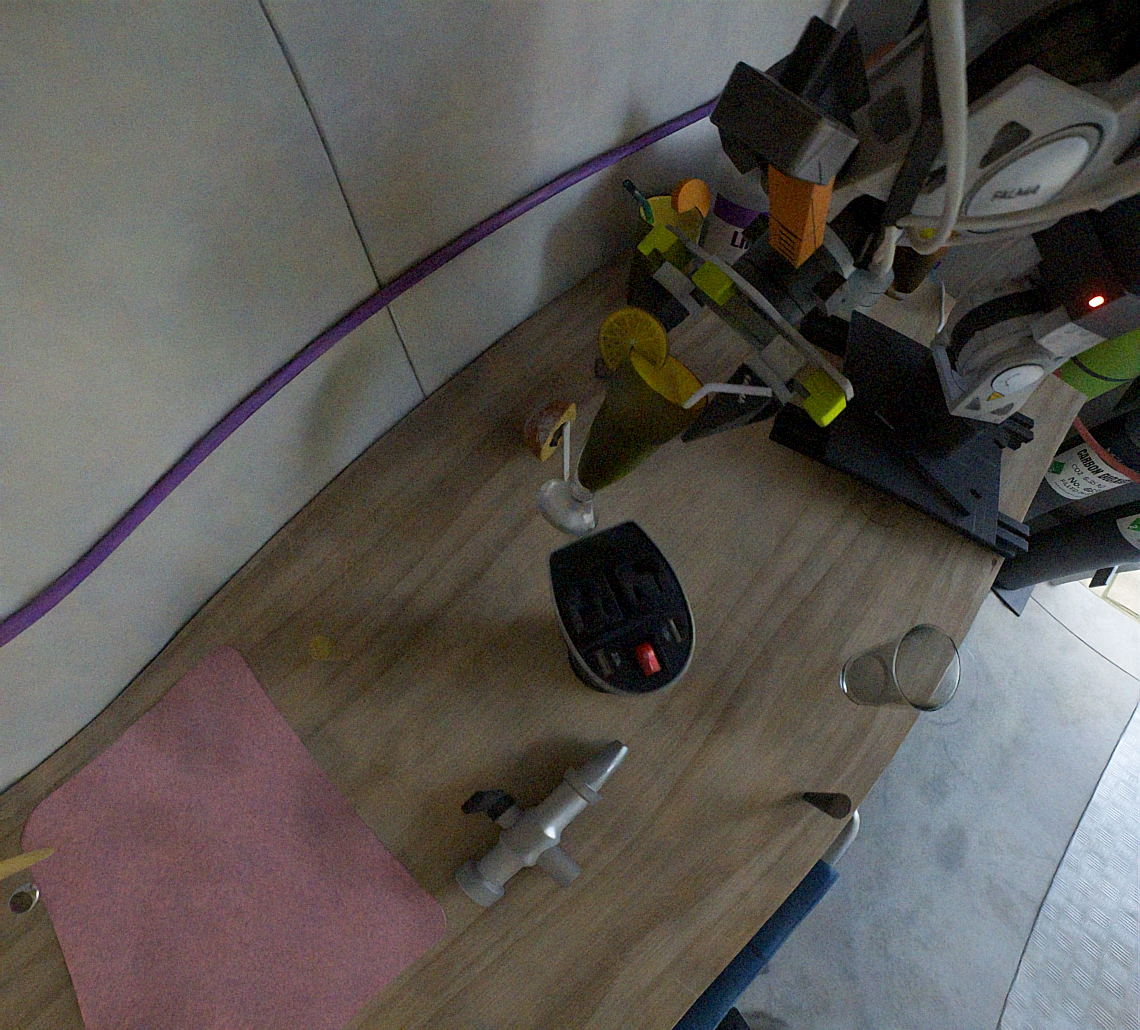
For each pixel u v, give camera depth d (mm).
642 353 310
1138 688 1229
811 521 461
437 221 349
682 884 364
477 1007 332
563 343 520
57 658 330
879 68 215
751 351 520
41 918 350
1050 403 511
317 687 414
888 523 460
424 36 233
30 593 281
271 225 254
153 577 363
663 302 308
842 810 326
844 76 187
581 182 427
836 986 1010
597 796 363
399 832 378
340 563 449
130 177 190
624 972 341
